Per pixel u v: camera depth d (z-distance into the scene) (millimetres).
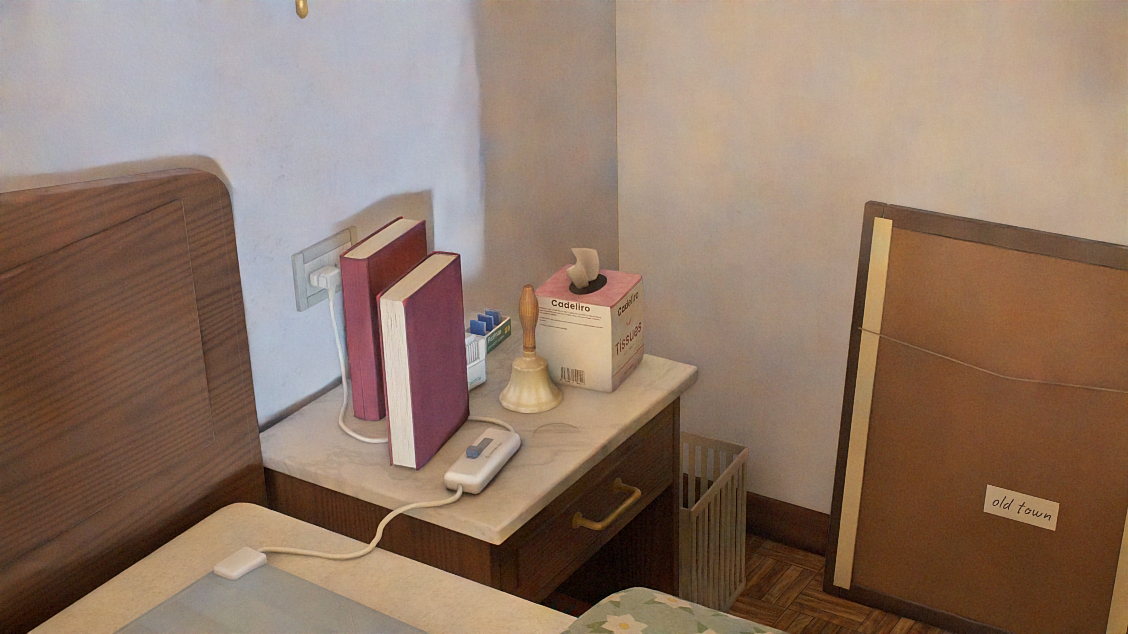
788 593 2604
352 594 1651
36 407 1597
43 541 1641
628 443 2038
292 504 1959
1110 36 2132
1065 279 2265
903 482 2477
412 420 1847
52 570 1671
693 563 2380
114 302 1657
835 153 2420
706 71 2490
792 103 2429
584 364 2050
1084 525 2334
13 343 1555
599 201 2623
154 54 1728
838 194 2443
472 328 2176
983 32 2225
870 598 2552
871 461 2499
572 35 2446
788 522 2716
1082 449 2309
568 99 2474
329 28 1963
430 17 2132
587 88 2516
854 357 2468
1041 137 2235
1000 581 2427
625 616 1519
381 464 1899
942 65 2275
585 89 2512
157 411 1744
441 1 2146
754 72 2445
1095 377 2274
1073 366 2288
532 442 1940
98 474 1688
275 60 1893
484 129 2295
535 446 1930
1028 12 2180
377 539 1743
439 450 1927
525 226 2444
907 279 2395
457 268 1901
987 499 2407
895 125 2349
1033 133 2239
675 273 2665
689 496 2600
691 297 2666
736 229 2567
